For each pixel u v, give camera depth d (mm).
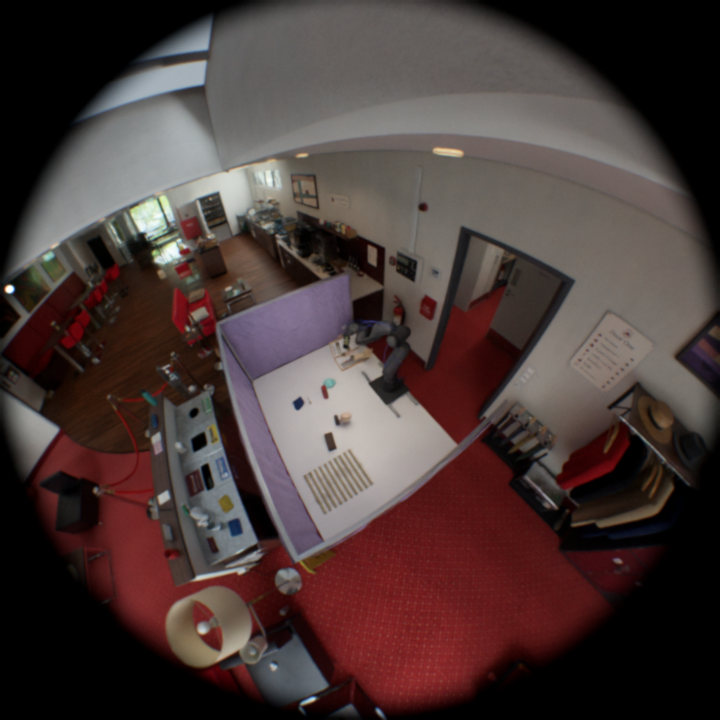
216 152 2057
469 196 1600
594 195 844
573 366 1437
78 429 2447
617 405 1173
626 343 1006
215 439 1732
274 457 1498
